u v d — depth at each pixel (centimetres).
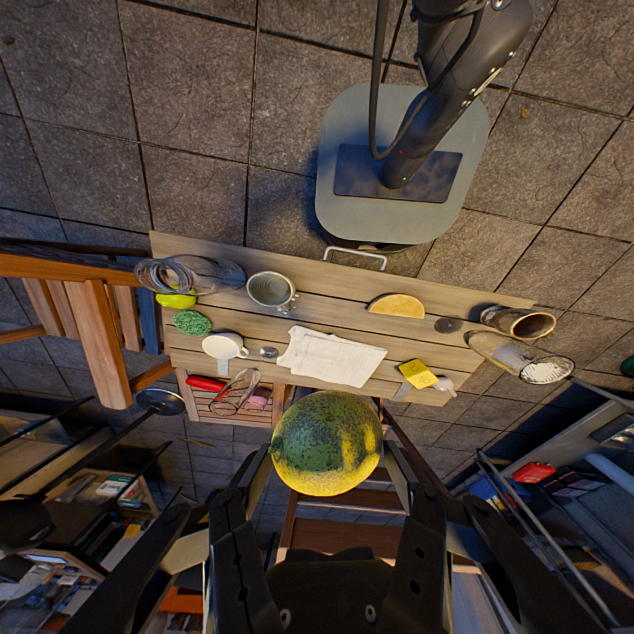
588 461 118.2
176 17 55.6
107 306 35.7
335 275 39.1
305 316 44.0
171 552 6.3
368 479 47.1
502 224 77.9
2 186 77.9
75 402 145.9
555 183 70.9
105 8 55.2
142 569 5.3
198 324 45.2
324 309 43.0
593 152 66.3
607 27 53.6
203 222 81.6
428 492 7.7
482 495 151.8
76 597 180.8
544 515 143.7
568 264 84.5
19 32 58.0
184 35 57.1
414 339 46.9
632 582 103.8
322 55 58.0
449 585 5.6
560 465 125.6
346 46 57.0
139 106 64.9
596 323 97.8
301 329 44.8
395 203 51.9
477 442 151.8
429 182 48.6
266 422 80.7
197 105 64.3
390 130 44.9
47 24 57.0
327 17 54.5
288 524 33.2
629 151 65.9
